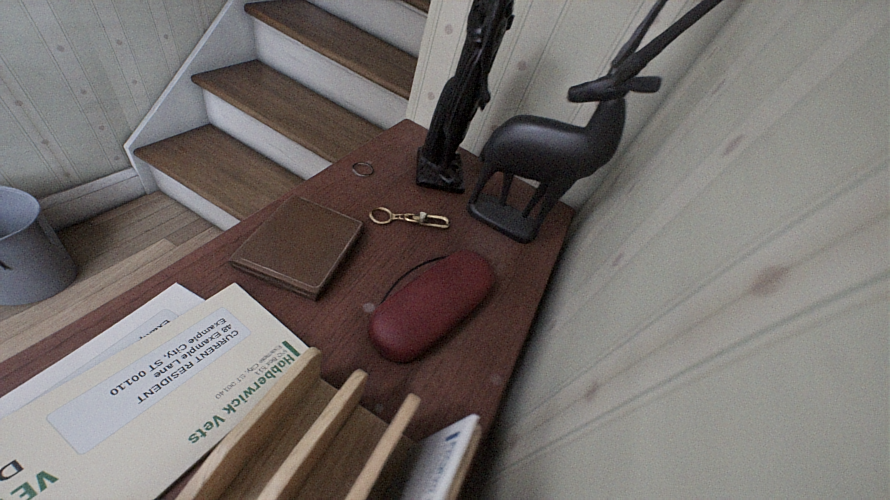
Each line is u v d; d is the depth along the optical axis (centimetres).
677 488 12.0
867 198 11.8
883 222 10.9
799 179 15.0
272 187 127.5
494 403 33.4
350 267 39.0
